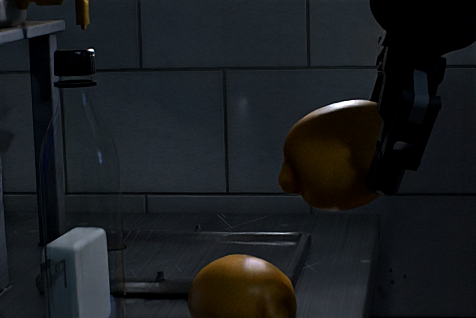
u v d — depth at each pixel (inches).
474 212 54.29
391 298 55.58
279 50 54.37
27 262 47.28
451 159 54.04
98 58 55.71
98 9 55.30
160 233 49.28
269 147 55.22
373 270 46.81
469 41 28.81
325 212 55.35
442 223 54.60
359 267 45.17
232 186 55.80
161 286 41.79
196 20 54.70
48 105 48.78
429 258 54.98
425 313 55.46
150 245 48.88
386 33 30.54
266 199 55.67
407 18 28.23
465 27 28.30
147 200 56.58
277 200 55.60
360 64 53.92
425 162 54.24
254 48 54.52
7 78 56.56
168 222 53.93
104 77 55.82
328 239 49.82
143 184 56.43
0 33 41.65
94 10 55.34
